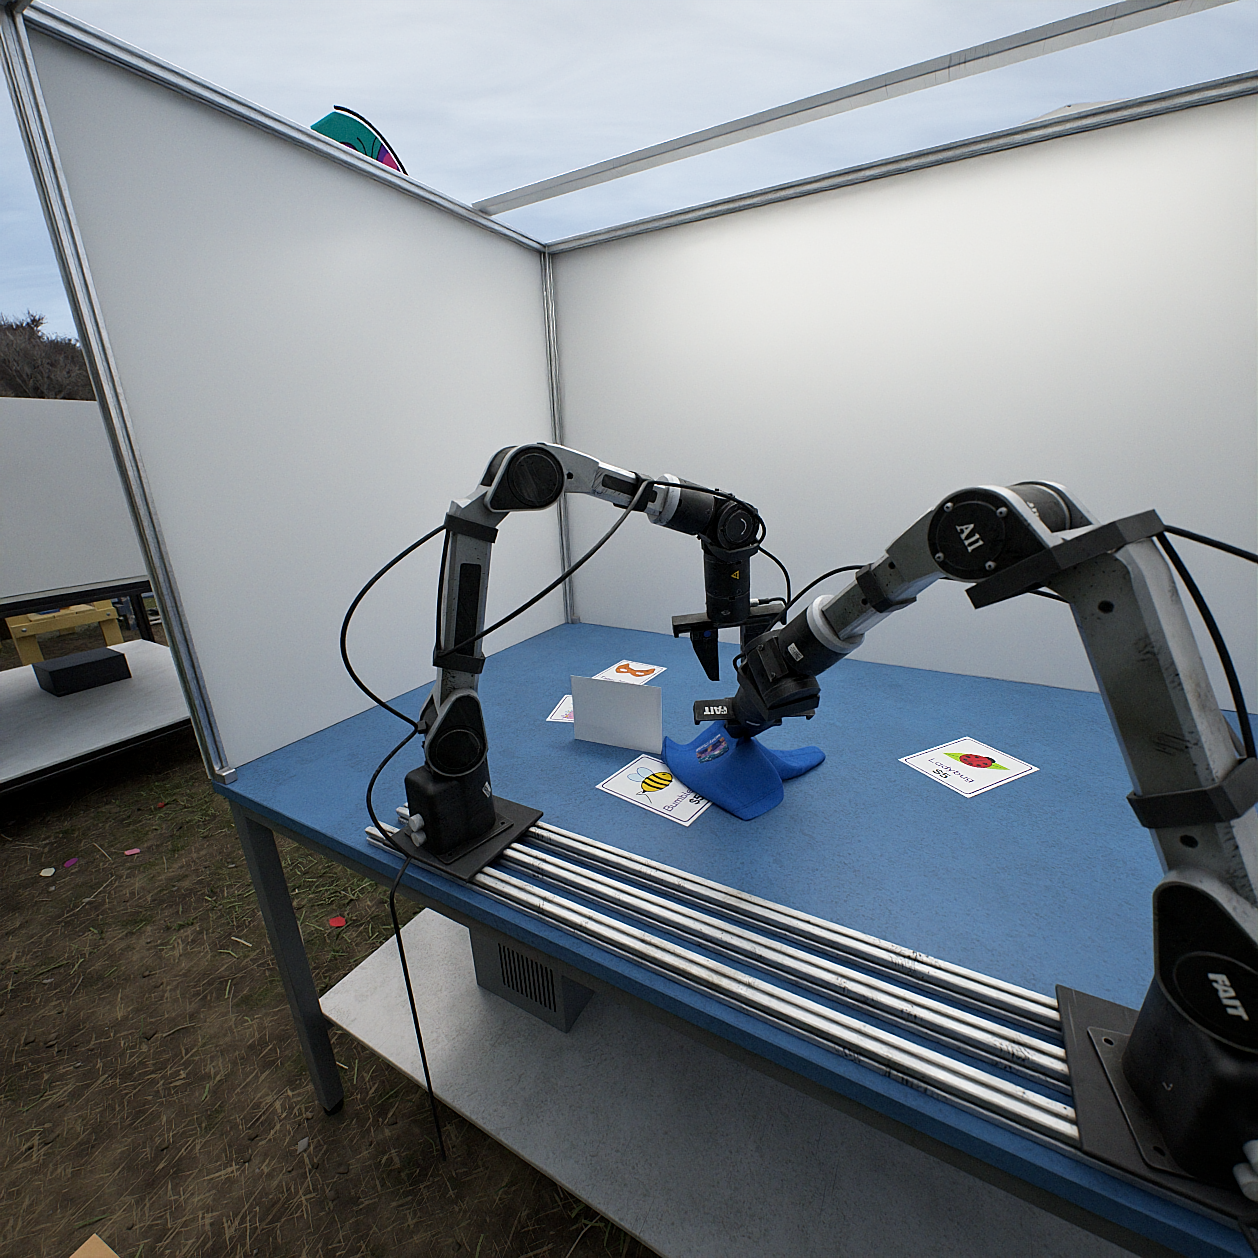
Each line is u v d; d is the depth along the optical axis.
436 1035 0.946
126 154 0.655
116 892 1.606
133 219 0.669
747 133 0.856
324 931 1.455
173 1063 1.137
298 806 0.752
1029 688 1.051
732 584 0.700
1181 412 0.867
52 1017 1.238
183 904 1.556
